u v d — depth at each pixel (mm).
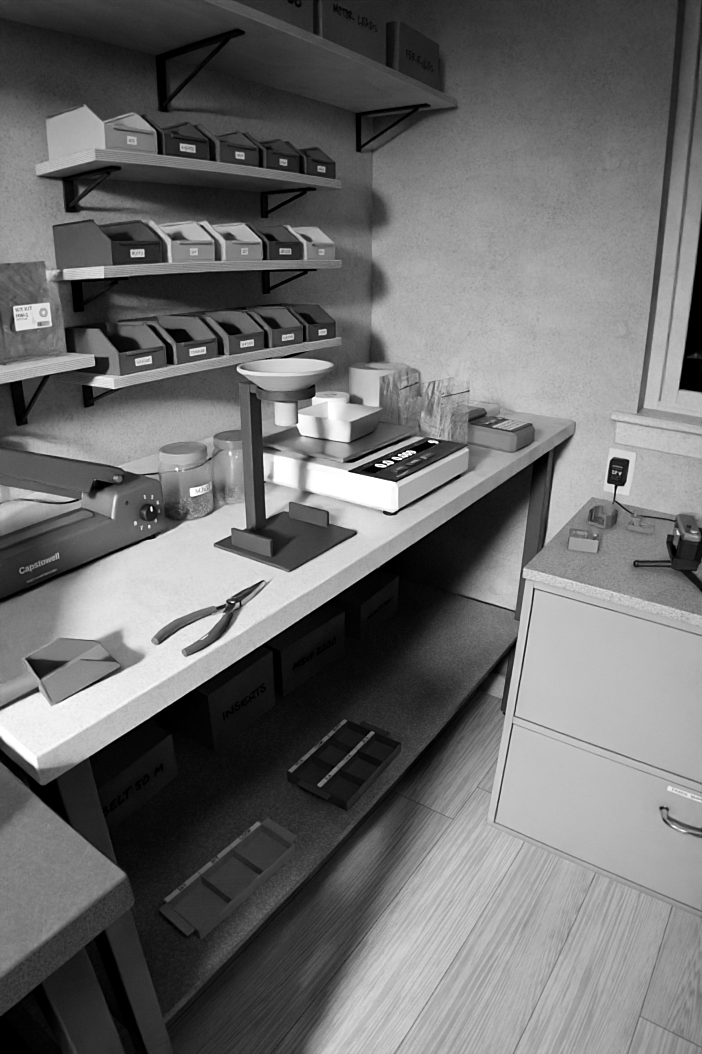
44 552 757
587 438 1581
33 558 746
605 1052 997
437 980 1147
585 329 1495
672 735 1156
